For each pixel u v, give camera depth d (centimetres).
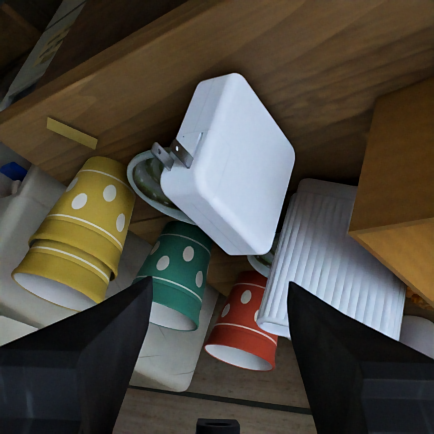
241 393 76.5
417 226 30.1
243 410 74.6
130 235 68.2
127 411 90.3
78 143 43.8
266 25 27.8
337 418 15.4
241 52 30.0
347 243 34.7
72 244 39.6
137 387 92.1
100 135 41.8
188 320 50.9
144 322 19.7
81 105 39.0
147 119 38.1
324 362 16.4
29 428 13.8
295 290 19.8
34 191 60.0
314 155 36.1
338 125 32.8
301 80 30.5
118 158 44.0
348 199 36.3
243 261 54.4
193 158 28.1
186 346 72.2
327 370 16.2
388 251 27.7
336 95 30.7
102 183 43.0
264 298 34.2
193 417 80.0
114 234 42.2
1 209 59.5
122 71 34.4
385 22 25.6
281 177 33.8
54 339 14.4
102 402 15.9
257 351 50.9
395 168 26.0
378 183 26.3
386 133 27.8
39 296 44.1
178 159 28.7
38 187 60.4
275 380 73.8
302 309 18.6
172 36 30.5
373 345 14.8
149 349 67.9
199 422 12.9
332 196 36.6
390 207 25.0
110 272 42.5
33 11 161.3
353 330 15.9
